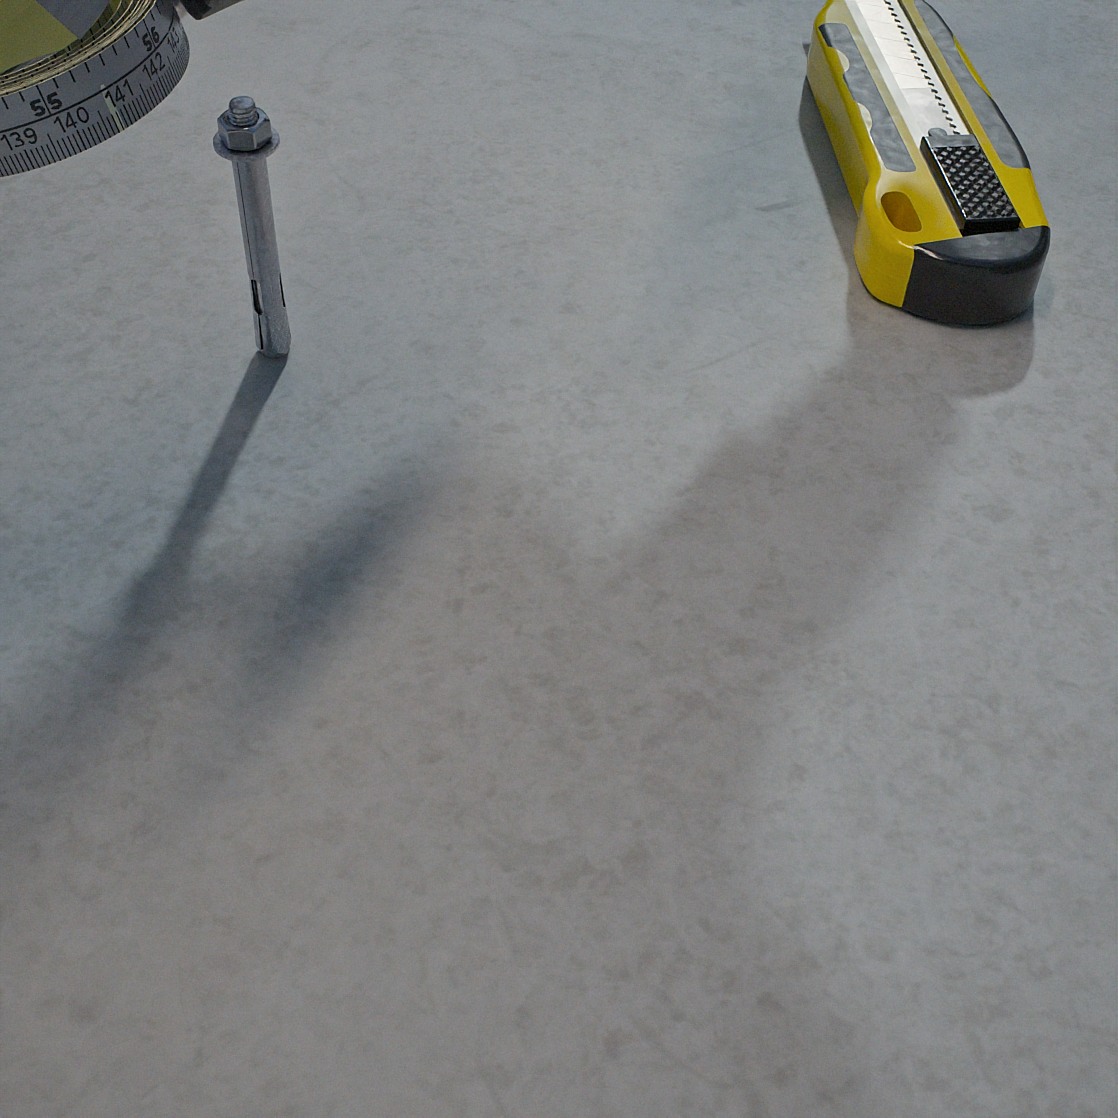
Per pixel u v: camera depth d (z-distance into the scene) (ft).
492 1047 1.094
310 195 1.758
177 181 1.769
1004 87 1.954
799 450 1.505
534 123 1.868
